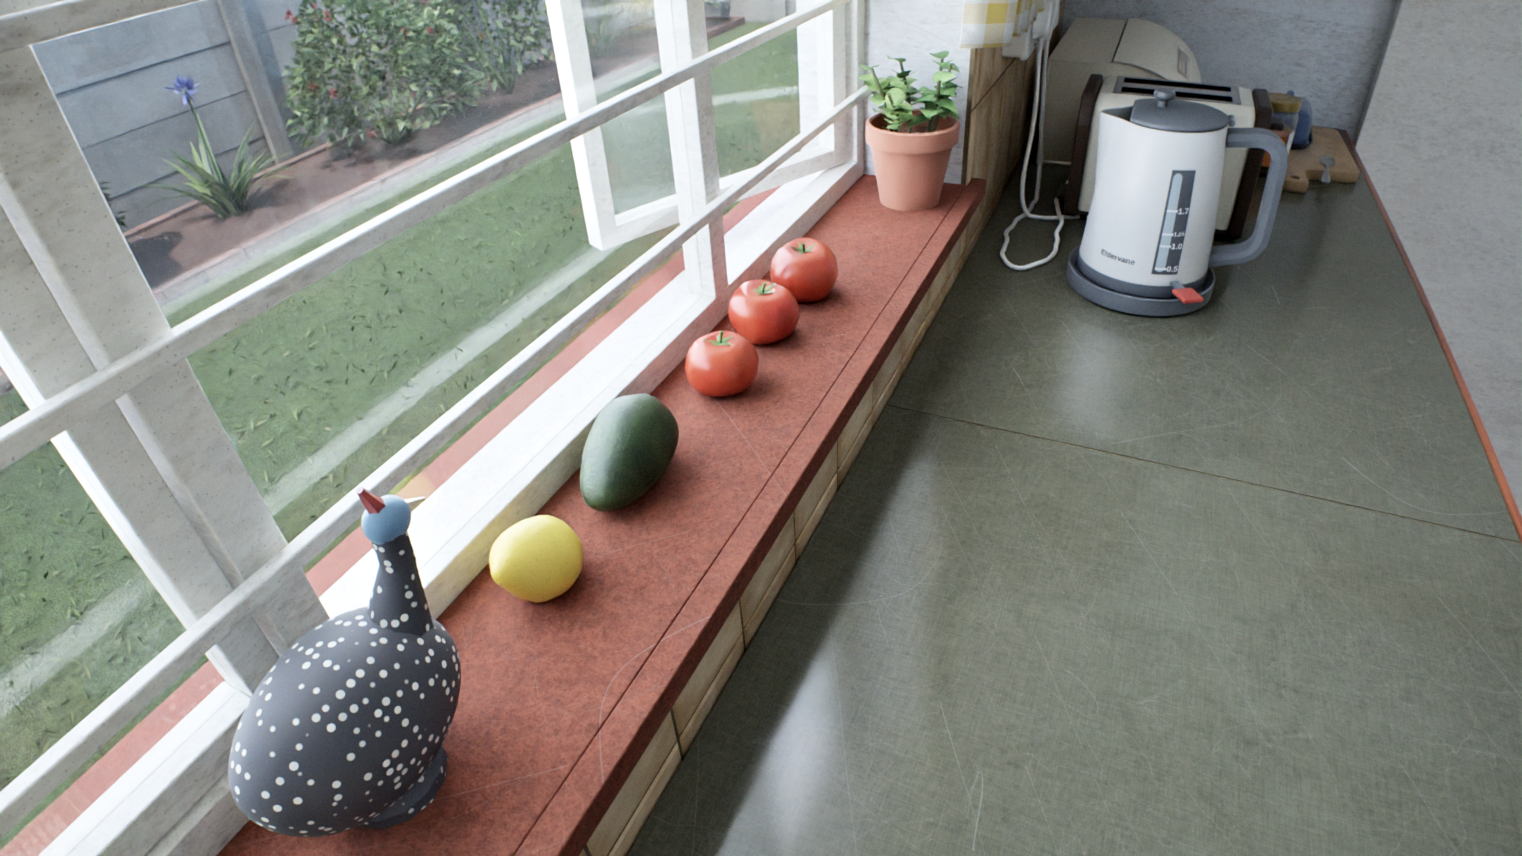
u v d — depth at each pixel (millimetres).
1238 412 791
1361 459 720
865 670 581
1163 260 918
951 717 543
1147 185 885
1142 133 868
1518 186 1376
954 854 467
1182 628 586
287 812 321
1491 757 475
